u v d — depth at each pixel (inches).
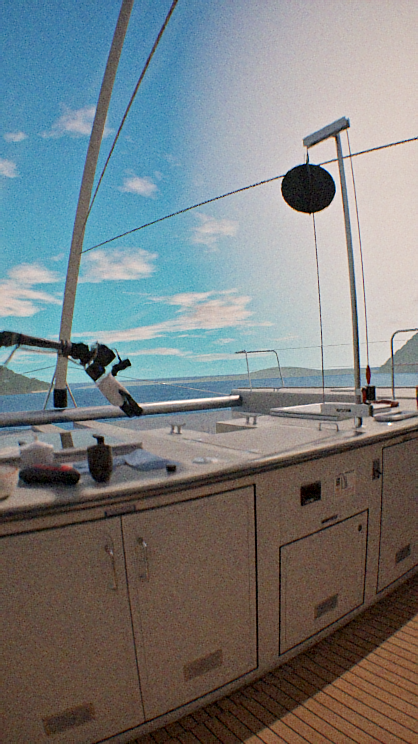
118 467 51.84
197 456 57.91
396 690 50.23
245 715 48.72
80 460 56.51
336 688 52.72
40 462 47.02
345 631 67.86
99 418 207.18
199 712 49.81
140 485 43.92
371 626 68.05
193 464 53.00
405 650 59.38
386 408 102.17
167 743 43.62
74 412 198.46
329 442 64.23
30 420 185.23
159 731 45.96
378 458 71.28
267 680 56.39
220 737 44.68
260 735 44.72
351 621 70.91
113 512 42.33
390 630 65.87
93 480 45.16
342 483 65.01
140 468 50.63
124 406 55.62
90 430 77.48
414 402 123.23
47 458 47.70
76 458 56.16
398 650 59.72
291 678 56.19
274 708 49.78
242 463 52.64
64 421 196.31
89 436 78.40
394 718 44.75
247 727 46.35
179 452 61.32
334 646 63.46
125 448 60.85
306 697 51.50
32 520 36.86
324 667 58.09
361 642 63.59
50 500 38.07
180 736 44.92
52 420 191.91
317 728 45.06
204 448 64.01
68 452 55.50
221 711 50.13
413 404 117.06
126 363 53.57
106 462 43.92
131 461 53.56
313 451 60.14
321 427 81.43
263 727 46.17
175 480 46.46
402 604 73.99
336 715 47.08
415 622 67.04
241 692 53.91
